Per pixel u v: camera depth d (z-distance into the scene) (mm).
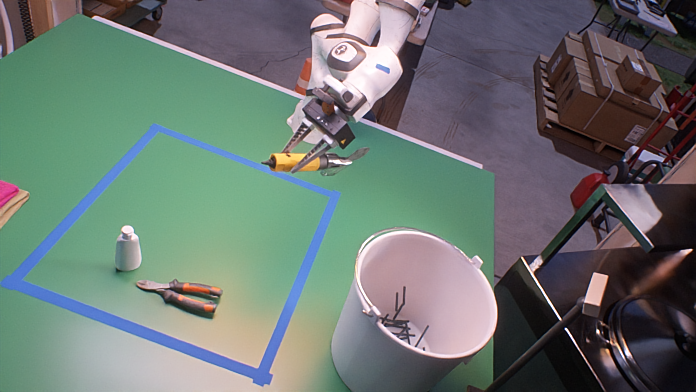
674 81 5827
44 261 1129
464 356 938
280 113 1774
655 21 4497
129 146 1452
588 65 4111
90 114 1496
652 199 1273
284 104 1819
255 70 3398
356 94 1116
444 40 4671
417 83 3937
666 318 1363
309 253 1371
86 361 1007
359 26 1447
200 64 1840
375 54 1142
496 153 3560
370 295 1255
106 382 991
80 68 1628
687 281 1616
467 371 1256
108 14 3022
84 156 1376
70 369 988
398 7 1213
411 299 1264
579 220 1314
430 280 1207
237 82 1829
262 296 1234
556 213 3265
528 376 1460
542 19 5955
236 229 1355
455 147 3458
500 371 1571
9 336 996
